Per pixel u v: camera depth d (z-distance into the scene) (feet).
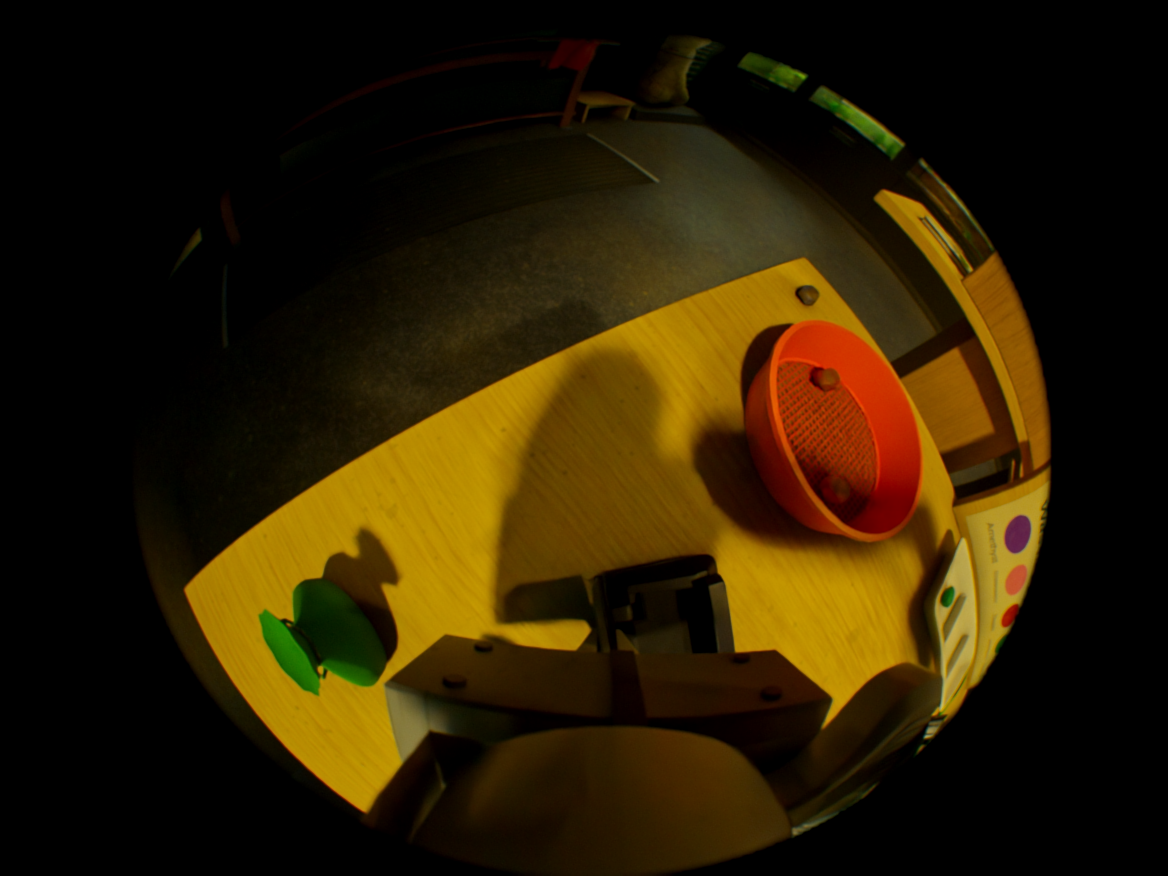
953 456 1.264
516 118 4.329
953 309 5.284
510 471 0.757
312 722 0.489
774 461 0.786
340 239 3.403
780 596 0.808
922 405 1.331
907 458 0.896
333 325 3.140
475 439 0.759
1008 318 0.583
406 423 3.068
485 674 0.295
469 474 0.737
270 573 0.577
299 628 0.398
